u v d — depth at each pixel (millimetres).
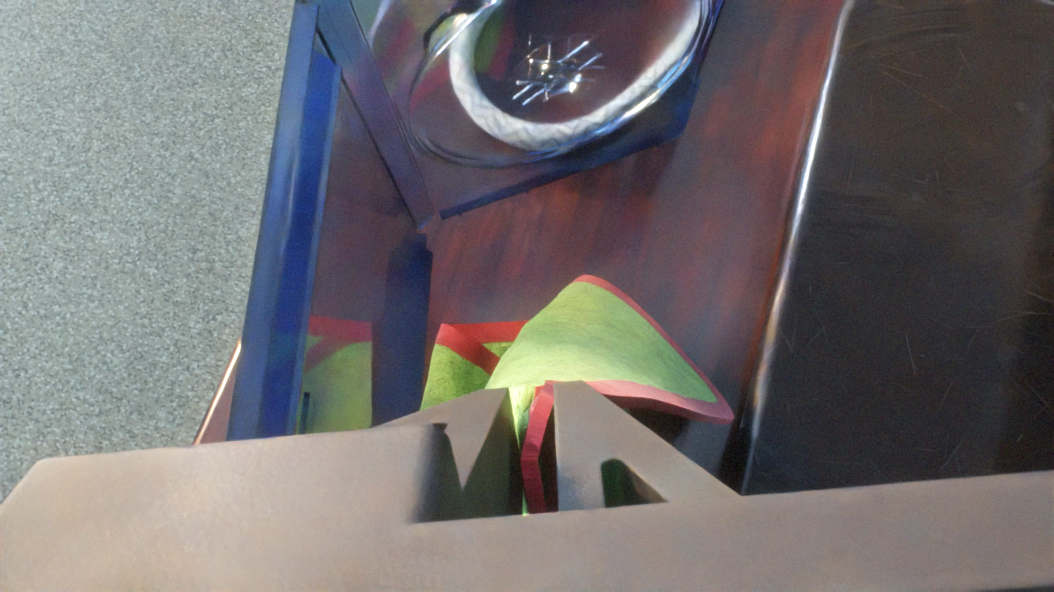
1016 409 231
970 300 242
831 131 262
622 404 112
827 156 259
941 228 249
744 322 258
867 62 270
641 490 78
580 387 92
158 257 942
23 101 1019
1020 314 240
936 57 269
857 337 239
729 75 288
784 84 286
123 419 881
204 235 949
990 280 243
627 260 267
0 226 963
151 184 973
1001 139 259
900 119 262
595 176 277
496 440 76
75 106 1014
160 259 941
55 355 908
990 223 249
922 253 247
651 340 218
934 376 235
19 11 1065
